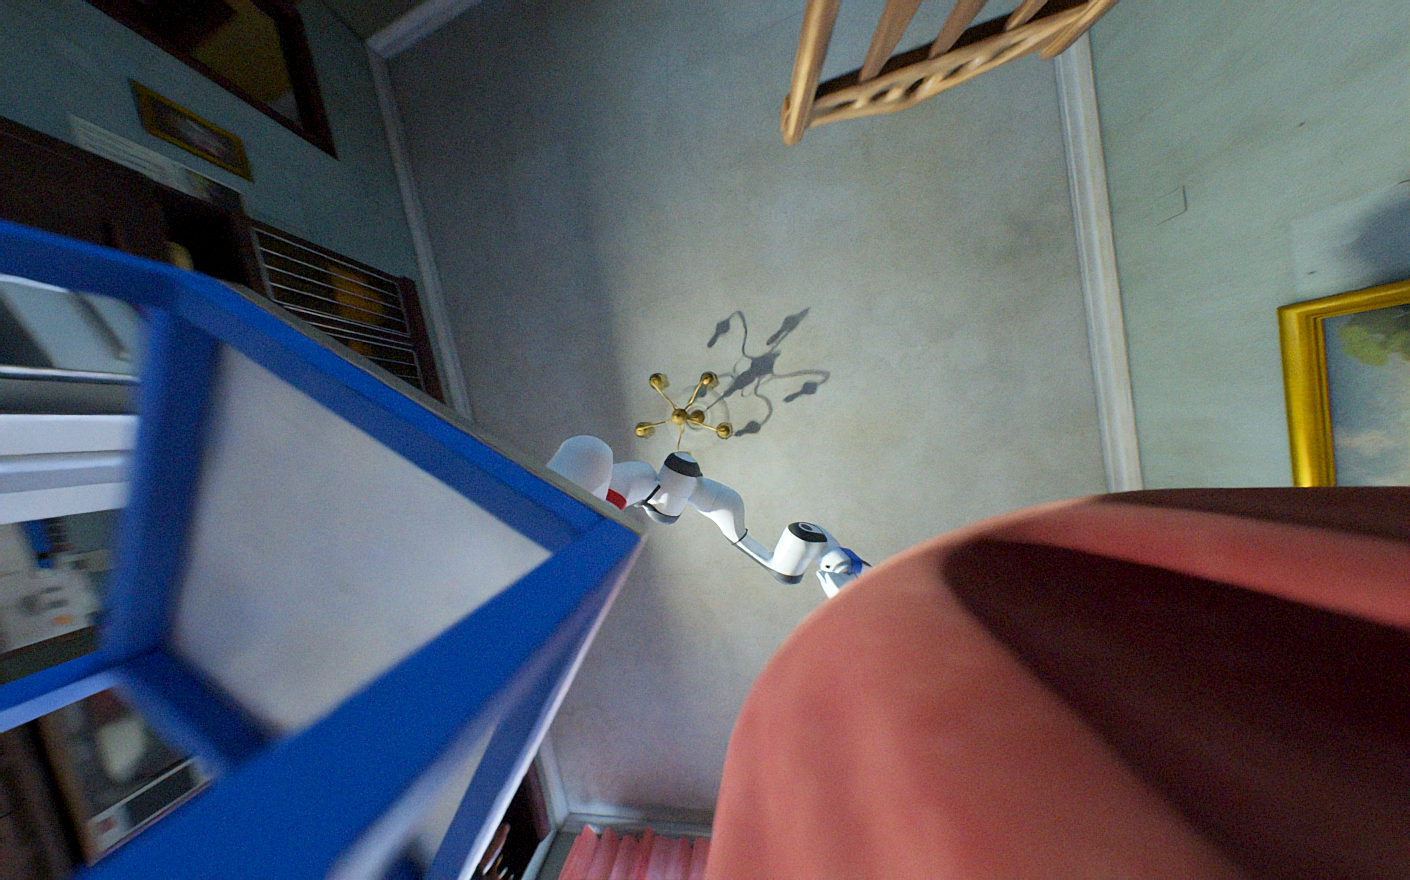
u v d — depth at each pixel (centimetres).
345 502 22.9
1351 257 101.4
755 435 216.8
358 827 5.1
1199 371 139.8
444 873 21.0
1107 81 151.7
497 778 19.1
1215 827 9.3
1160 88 135.2
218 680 28.5
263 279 144.5
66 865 79.6
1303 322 111.0
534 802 230.9
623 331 229.1
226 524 26.0
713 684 242.5
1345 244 102.0
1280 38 106.2
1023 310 178.4
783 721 26.8
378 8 225.7
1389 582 13.6
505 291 245.9
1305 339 111.2
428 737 6.5
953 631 19.7
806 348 204.3
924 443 195.6
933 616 21.6
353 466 22.4
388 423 18.1
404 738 6.3
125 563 25.2
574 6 213.2
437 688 7.3
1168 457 155.9
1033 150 170.4
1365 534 15.5
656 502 81.7
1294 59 104.5
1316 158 104.0
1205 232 130.5
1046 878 9.7
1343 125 98.7
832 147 189.9
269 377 23.2
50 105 118.0
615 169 218.4
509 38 224.8
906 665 19.3
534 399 250.2
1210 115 123.6
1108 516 24.2
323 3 217.9
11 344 64.9
